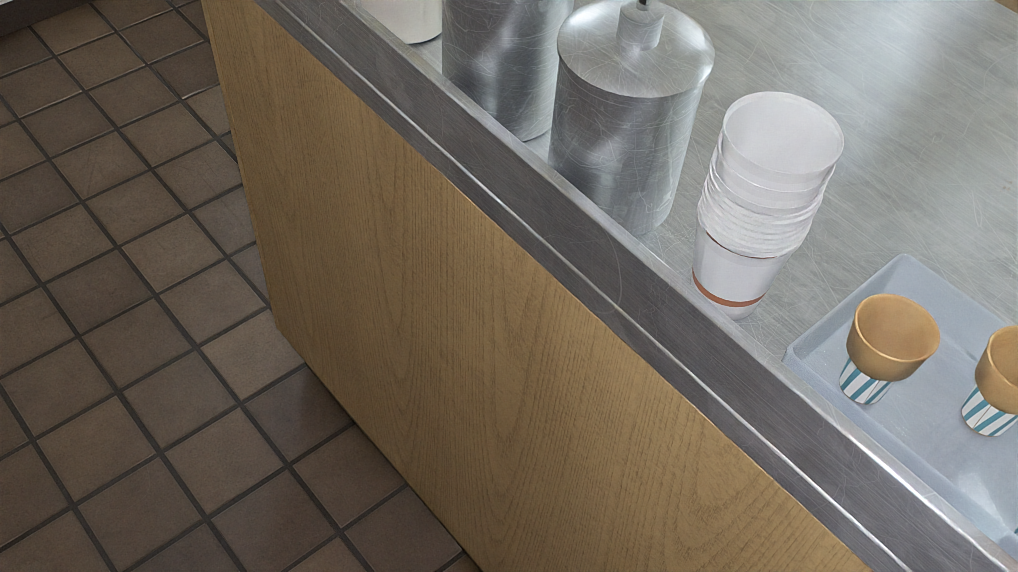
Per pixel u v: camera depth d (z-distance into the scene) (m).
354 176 1.081
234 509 1.616
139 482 1.638
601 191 0.780
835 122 0.663
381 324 1.259
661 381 0.787
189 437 1.696
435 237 0.993
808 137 0.686
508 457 1.140
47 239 1.951
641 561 0.992
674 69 0.710
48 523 1.587
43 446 1.670
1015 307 0.800
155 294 1.883
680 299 0.706
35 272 1.901
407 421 1.380
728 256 0.706
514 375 1.010
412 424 1.369
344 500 1.636
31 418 1.702
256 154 1.314
